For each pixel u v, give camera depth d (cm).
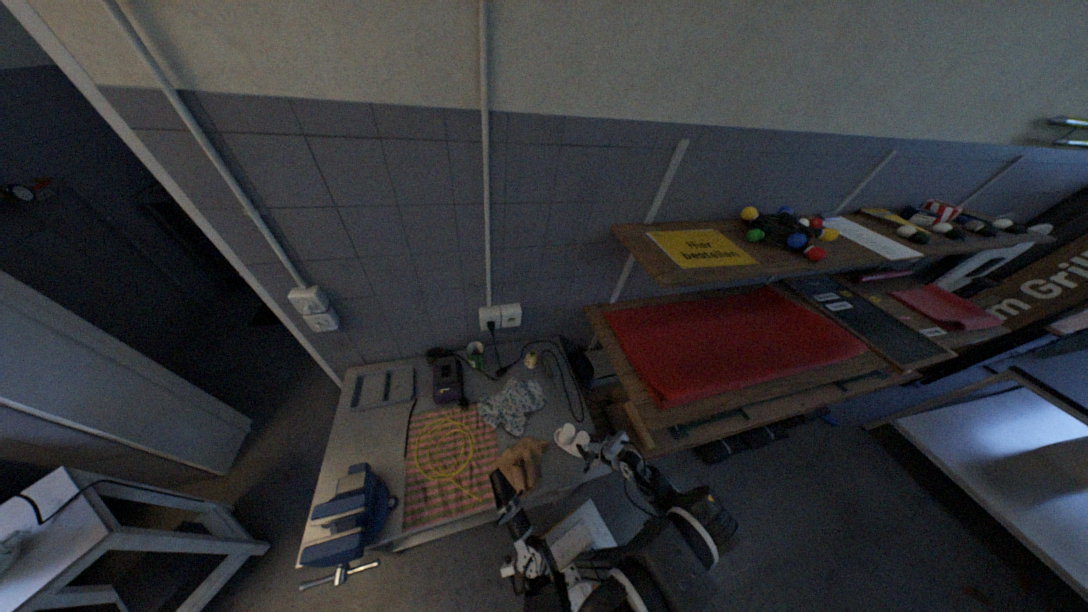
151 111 46.9
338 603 118.6
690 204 93.5
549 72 57.9
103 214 158.3
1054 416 201.7
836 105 81.5
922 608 136.1
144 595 99.4
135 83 44.8
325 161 58.3
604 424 124.5
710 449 174.0
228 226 62.4
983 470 166.7
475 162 66.2
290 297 74.8
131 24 40.8
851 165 100.1
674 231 90.6
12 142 131.9
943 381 246.3
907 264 178.9
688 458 176.5
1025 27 79.1
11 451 94.4
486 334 116.2
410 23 47.9
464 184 69.2
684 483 165.8
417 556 131.6
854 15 65.2
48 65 146.8
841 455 188.0
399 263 80.7
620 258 103.8
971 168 120.7
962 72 84.6
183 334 201.2
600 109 65.6
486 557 133.7
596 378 138.3
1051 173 142.1
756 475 173.2
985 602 140.1
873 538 155.2
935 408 224.1
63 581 69.6
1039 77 94.1
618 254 102.0
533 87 59.1
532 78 57.9
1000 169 127.2
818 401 141.6
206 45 43.9
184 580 102.9
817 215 115.3
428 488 81.1
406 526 74.5
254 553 120.7
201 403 135.9
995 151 116.3
